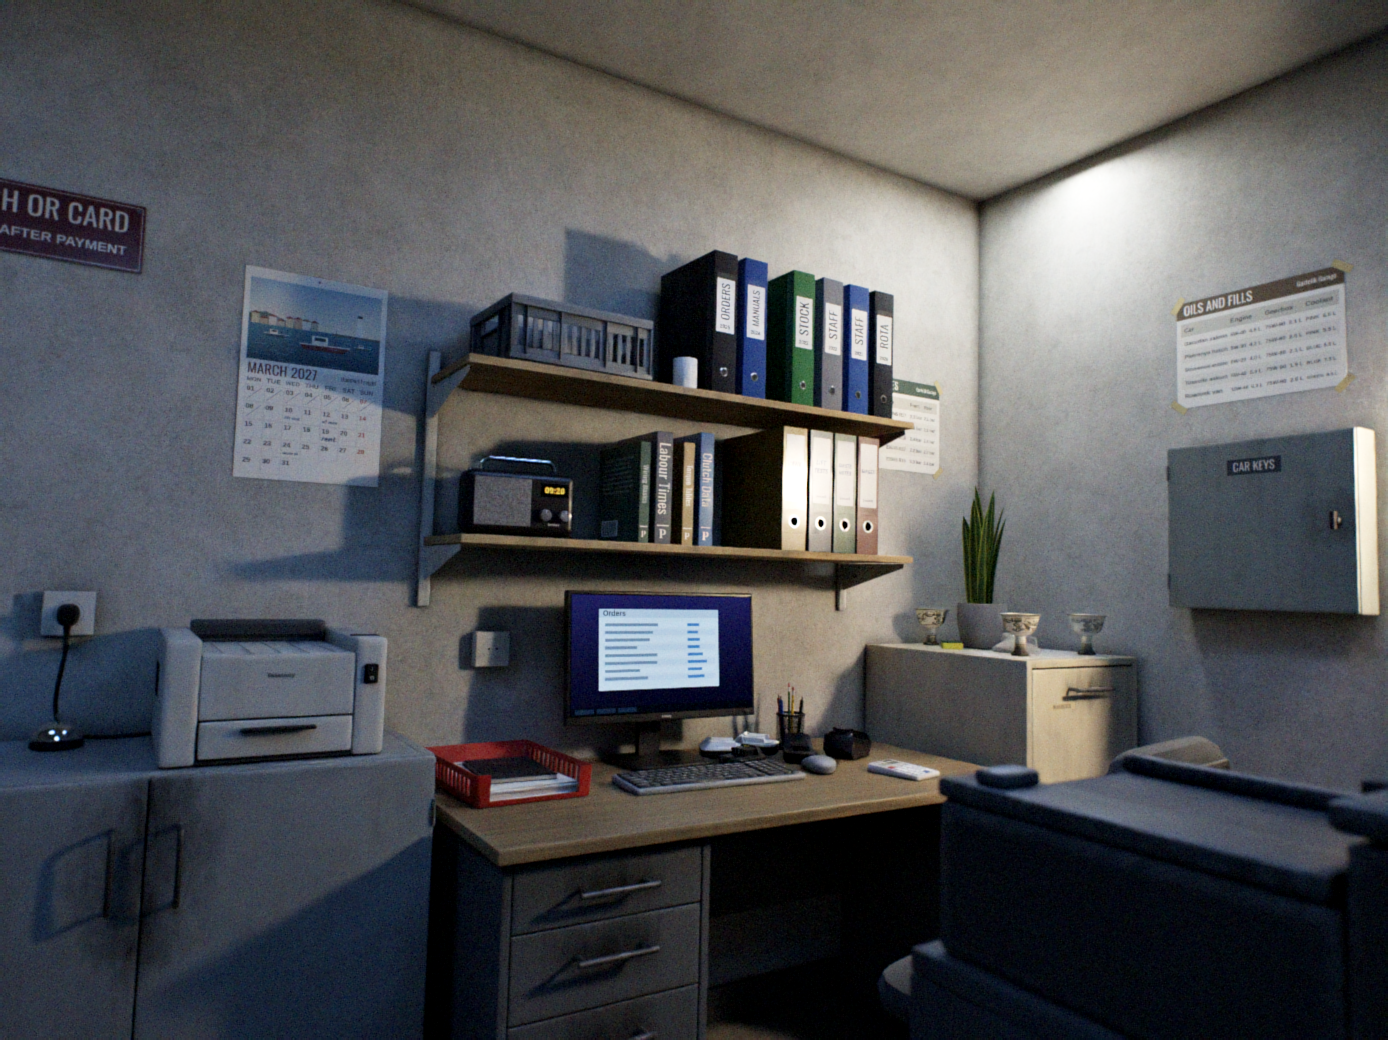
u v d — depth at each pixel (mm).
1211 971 321
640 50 2367
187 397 1921
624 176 2497
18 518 1761
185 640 1538
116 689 1831
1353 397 2213
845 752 2395
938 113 2641
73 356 1820
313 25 2089
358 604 2081
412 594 2146
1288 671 2298
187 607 1903
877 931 2592
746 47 2342
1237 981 314
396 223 2167
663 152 2566
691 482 2237
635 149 2519
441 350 2209
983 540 2807
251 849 1539
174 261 1920
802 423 2572
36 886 1385
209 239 1957
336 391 2076
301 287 2047
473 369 2011
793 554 2362
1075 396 2866
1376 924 281
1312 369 2293
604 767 2229
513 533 2099
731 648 2411
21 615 1757
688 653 2341
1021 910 389
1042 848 382
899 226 3035
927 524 3038
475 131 2280
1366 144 2222
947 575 3076
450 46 2256
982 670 2478
